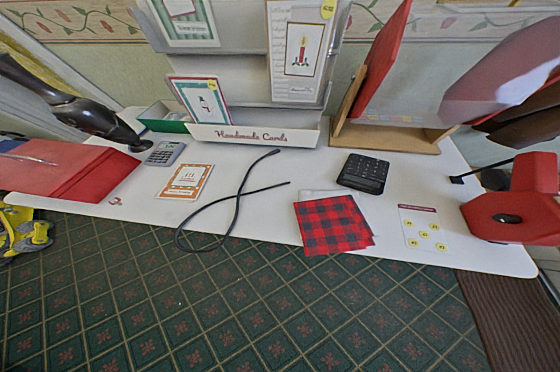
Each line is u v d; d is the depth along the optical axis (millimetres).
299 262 846
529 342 640
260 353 649
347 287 773
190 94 295
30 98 881
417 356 630
